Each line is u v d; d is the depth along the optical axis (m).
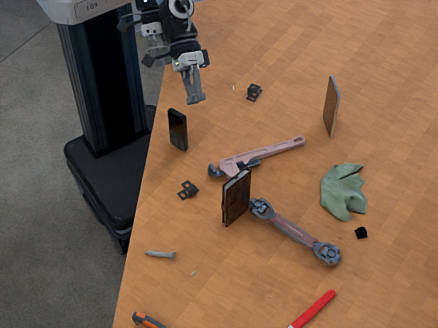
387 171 1.754
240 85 1.933
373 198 1.704
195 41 1.493
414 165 1.765
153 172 1.750
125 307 1.528
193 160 1.774
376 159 1.777
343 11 2.121
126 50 2.289
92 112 2.410
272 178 1.740
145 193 1.712
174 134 1.758
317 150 1.794
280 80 1.945
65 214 2.717
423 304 1.533
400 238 1.635
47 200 2.757
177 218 1.668
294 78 1.949
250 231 1.646
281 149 1.775
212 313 1.519
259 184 1.729
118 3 1.783
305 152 1.790
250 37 2.050
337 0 2.152
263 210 1.667
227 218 1.622
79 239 2.649
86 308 2.477
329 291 1.541
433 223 1.660
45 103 3.069
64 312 2.467
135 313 1.487
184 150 1.781
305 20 2.096
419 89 1.925
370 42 2.038
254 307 1.528
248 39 2.045
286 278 1.571
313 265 1.591
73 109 3.048
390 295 1.546
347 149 1.796
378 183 1.731
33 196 2.768
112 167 2.547
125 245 2.543
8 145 2.925
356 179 1.724
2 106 3.058
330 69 1.971
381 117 1.862
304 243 1.597
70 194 2.774
